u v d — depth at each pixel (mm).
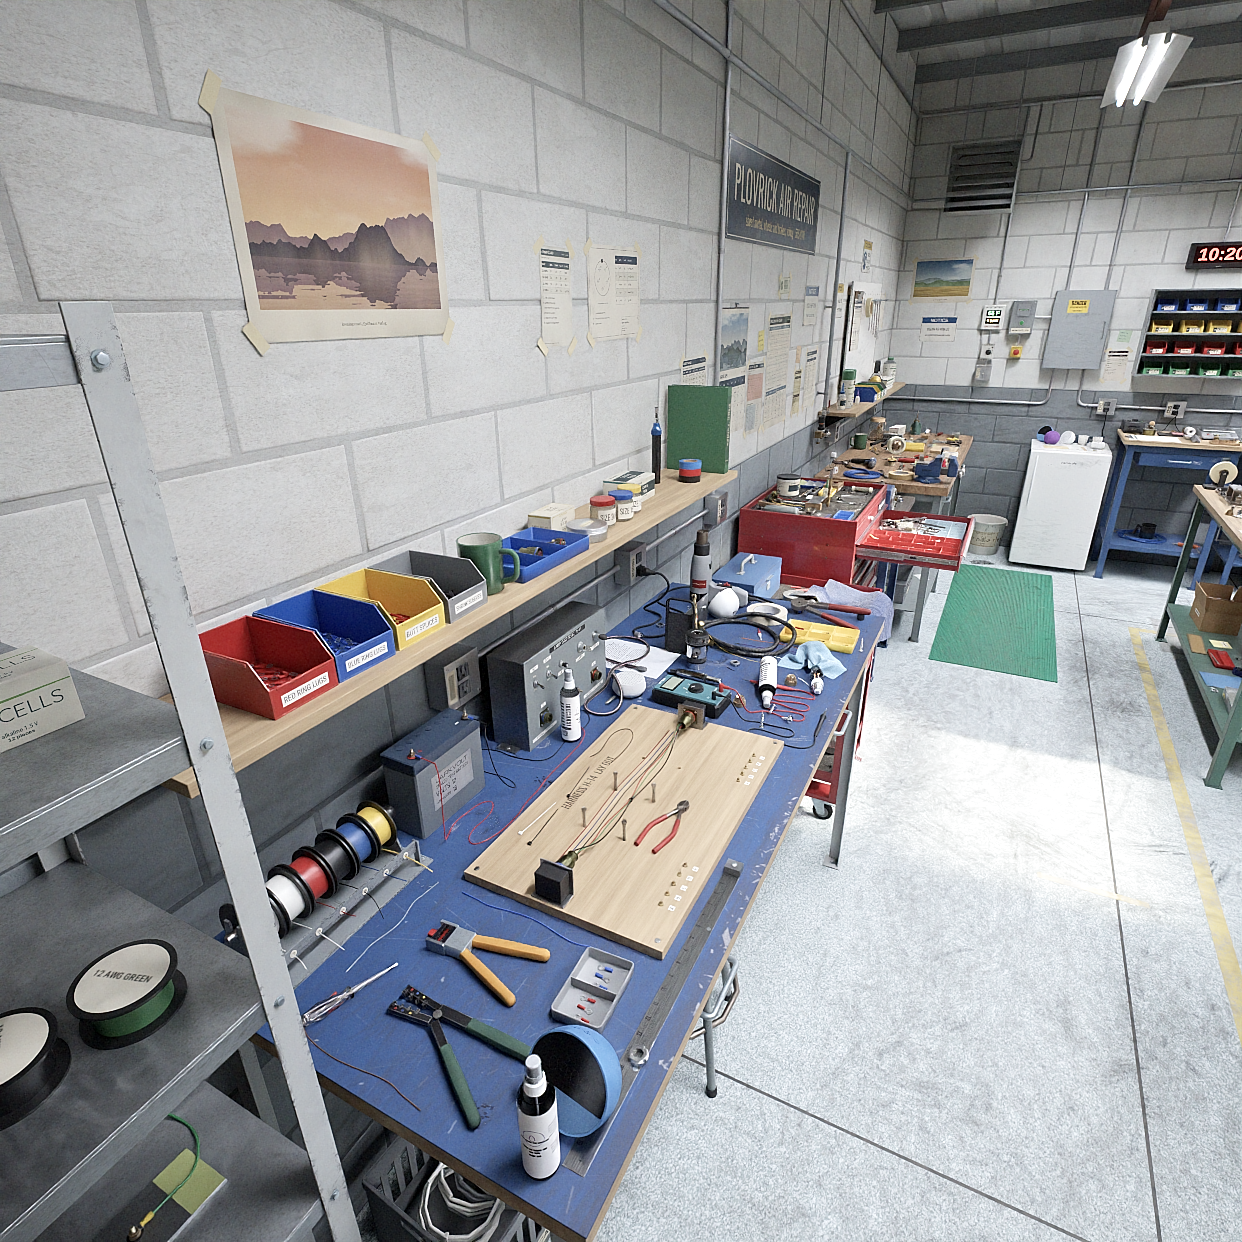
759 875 1213
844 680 1834
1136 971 2111
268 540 1086
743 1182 1619
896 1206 1570
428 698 1478
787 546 2902
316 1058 926
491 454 1520
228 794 629
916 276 5391
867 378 4892
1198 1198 1572
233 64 919
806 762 1510
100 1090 624
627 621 2195
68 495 842
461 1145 827
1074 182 4783
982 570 5255
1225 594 3839
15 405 781
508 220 1437
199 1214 818
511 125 1397
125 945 718
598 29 1590
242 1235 799
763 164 2595
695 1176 1632
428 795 1292
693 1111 1765
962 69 4610
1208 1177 1610
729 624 2164
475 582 1267
